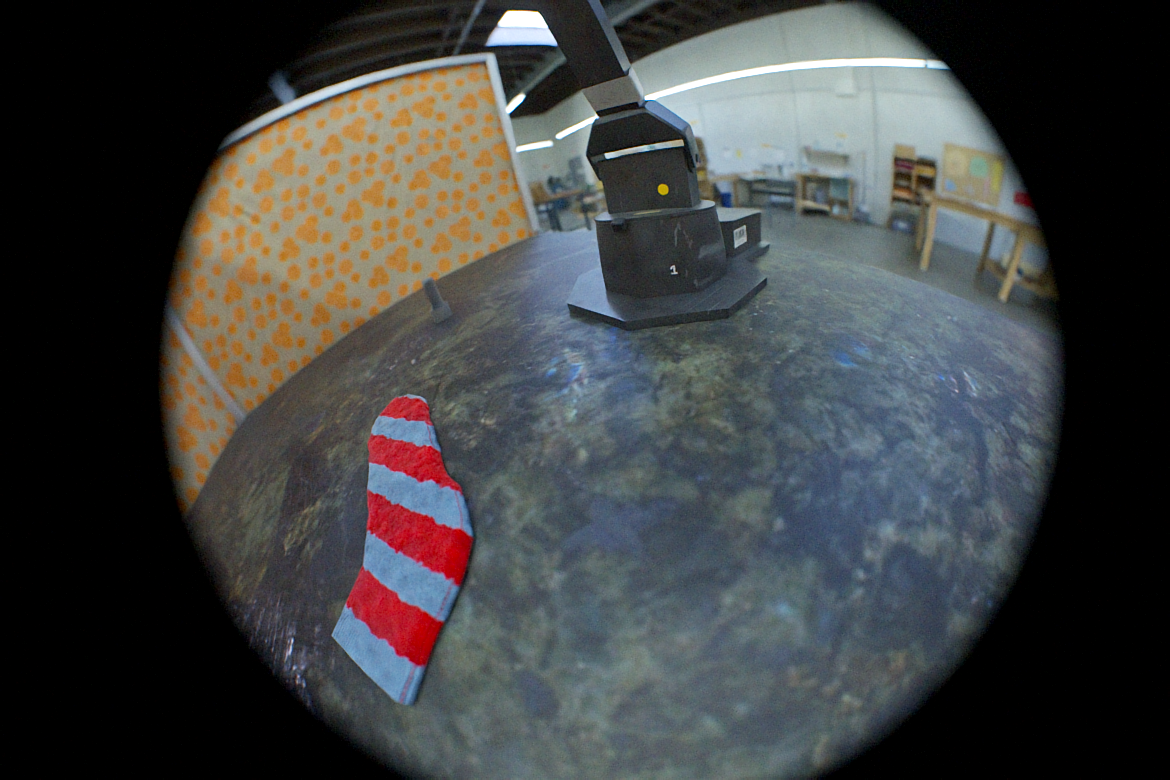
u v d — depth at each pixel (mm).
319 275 468
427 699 54
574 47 131
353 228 490
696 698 54
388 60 2373
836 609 63
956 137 1635
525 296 368
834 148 3653
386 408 213
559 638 79
